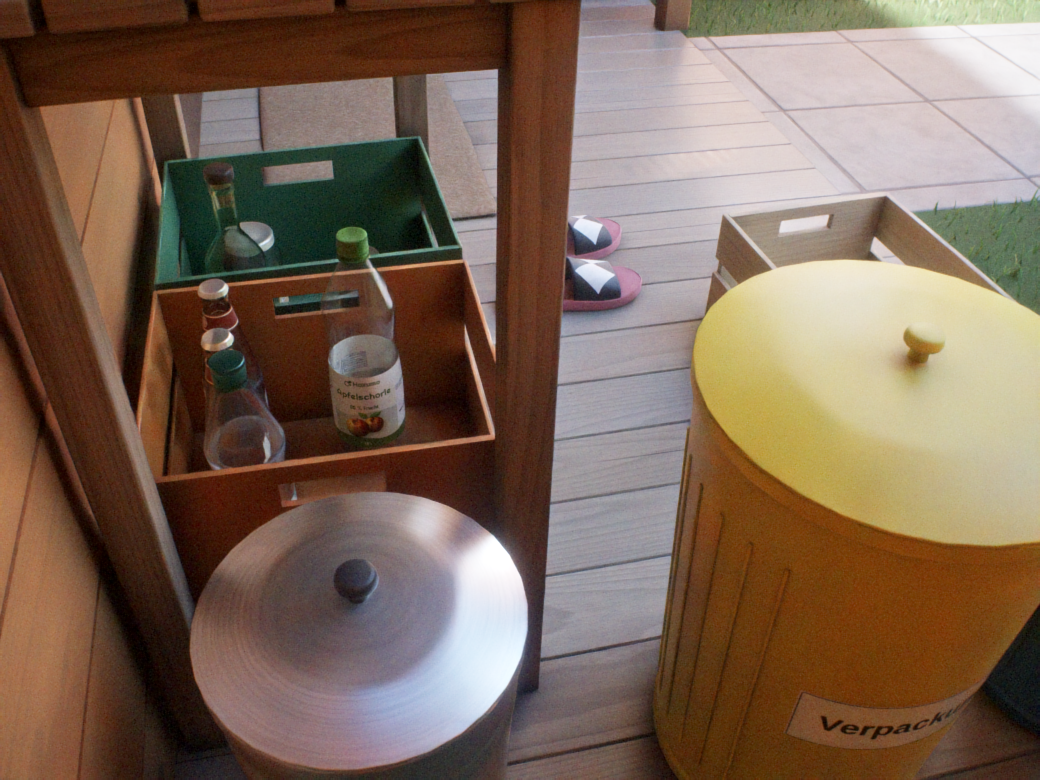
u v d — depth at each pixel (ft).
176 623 2.888
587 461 4.523
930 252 4.958
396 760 1.961
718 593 2.595
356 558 2.186
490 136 7.119
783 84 8.018
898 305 2.575
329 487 3.754
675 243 6.028
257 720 2.006
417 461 2.951
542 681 3.614
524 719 3.490
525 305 2.421
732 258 5.001
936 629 2.254
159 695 3.237
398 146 4.532
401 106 4.475
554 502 4.325
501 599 2.256
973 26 9.319
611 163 6.830
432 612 2.177
